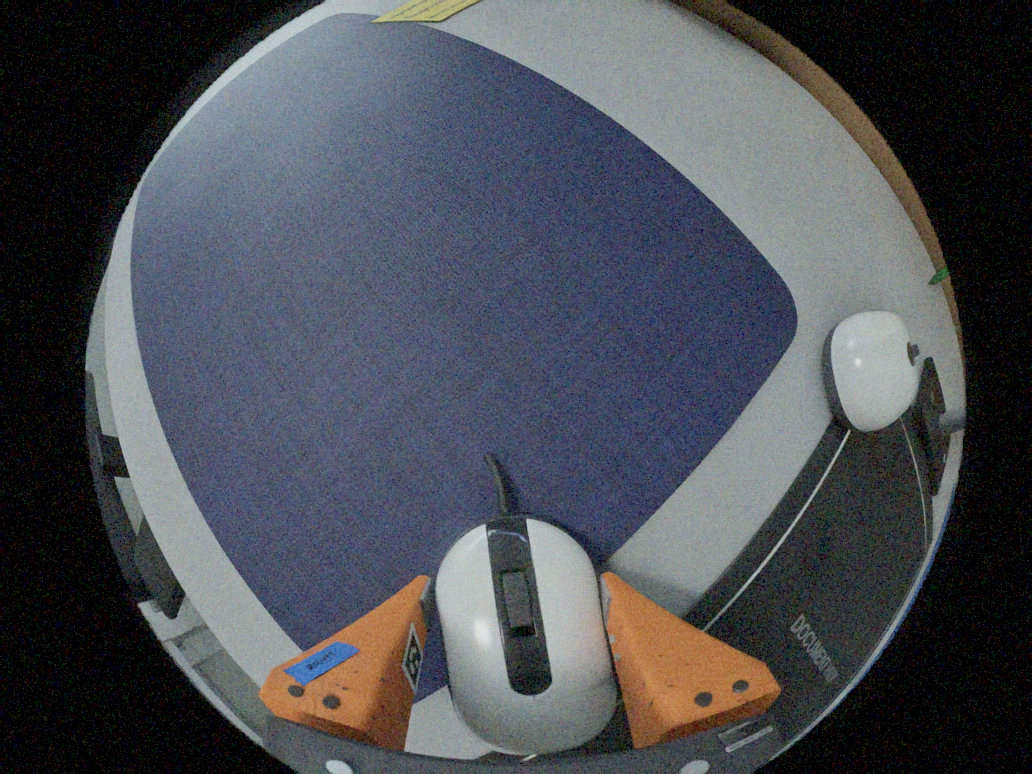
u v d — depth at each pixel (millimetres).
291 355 151
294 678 64
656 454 153
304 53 187
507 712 101
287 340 152
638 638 91
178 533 136
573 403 154
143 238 155
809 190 187
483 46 186
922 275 194
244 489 141
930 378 161
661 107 186
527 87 180
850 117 202
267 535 139
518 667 106
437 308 157
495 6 203
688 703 61
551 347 157
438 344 155
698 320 163
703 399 158
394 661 83
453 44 186
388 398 151
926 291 192
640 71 192
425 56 183
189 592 130
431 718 133
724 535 152
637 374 158
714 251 169
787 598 147
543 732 101
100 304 861
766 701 57
